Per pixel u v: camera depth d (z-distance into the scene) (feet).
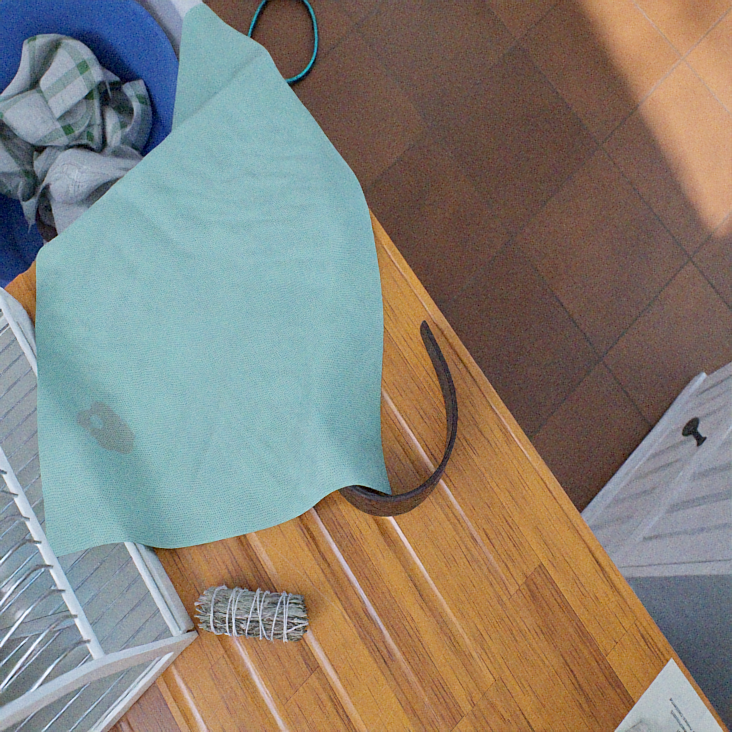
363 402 1.851
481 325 5.128
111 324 1.956
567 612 1.755
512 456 1.848
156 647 1.404
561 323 5.117
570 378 5.020
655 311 5.120
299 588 1.784
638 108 5.507
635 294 5.154
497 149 5.455
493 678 1.724
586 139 5.456
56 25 2.820
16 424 1.890
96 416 1.852
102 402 1.885
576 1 5.749
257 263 1.947
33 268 2.013
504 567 1.784
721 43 5.624
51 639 1.653
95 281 1.987
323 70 5.657
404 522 1.816
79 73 2.681
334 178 1.984
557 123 5.495
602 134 5.463
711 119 5.470
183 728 1.715
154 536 1.771
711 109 5.490
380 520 1.823
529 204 5.341
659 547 2.873
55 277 1.990
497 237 5.285
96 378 1.911
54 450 1.742
